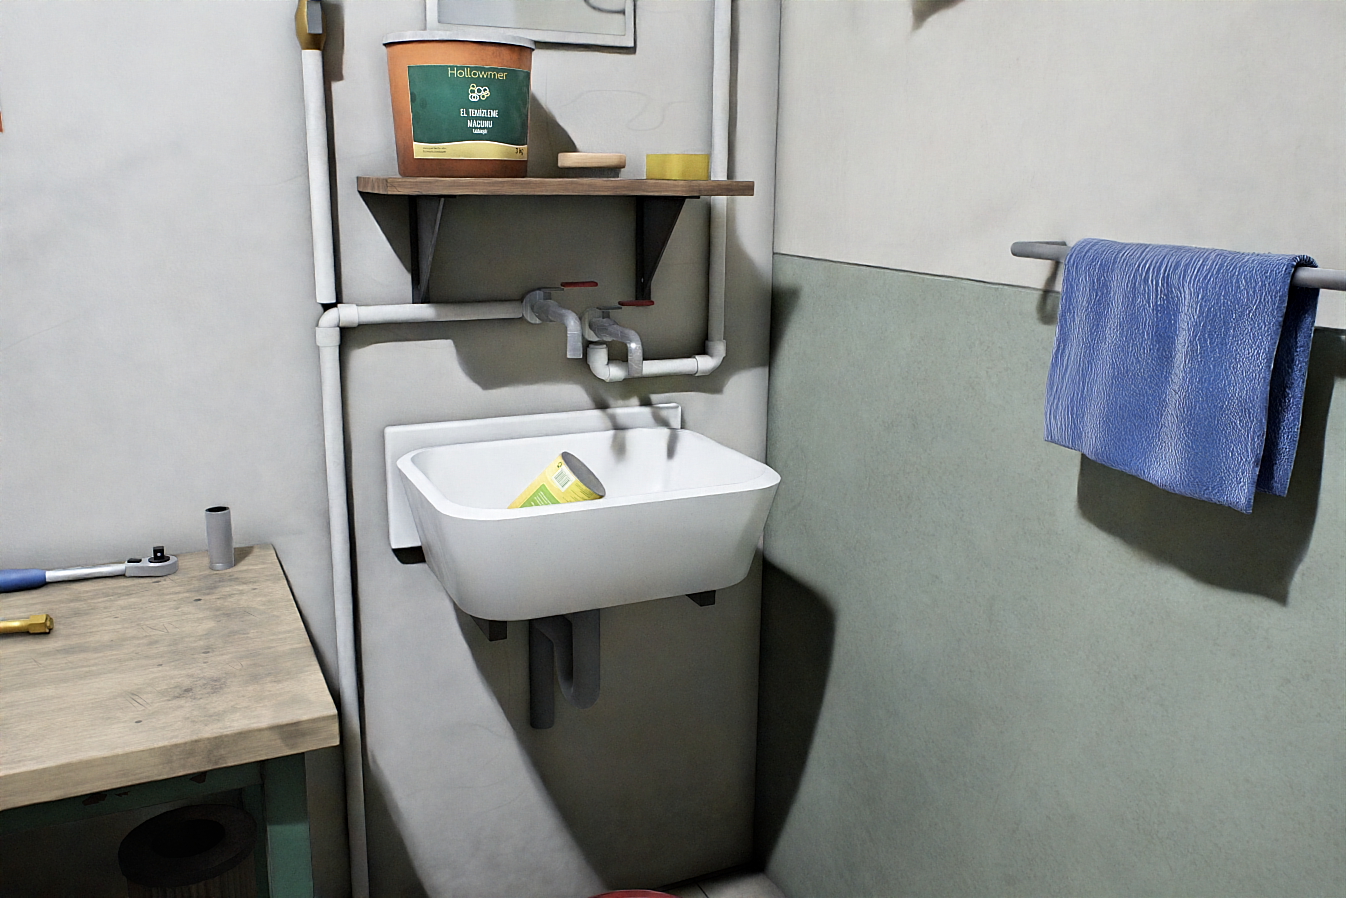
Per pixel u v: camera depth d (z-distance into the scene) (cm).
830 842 181.7
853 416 165.1
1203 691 113.2
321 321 151.9
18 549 144.1
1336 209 96.4
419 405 162.2
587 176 154.4
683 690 192.4
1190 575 113.4
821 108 165.7
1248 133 103.3
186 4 139.0
